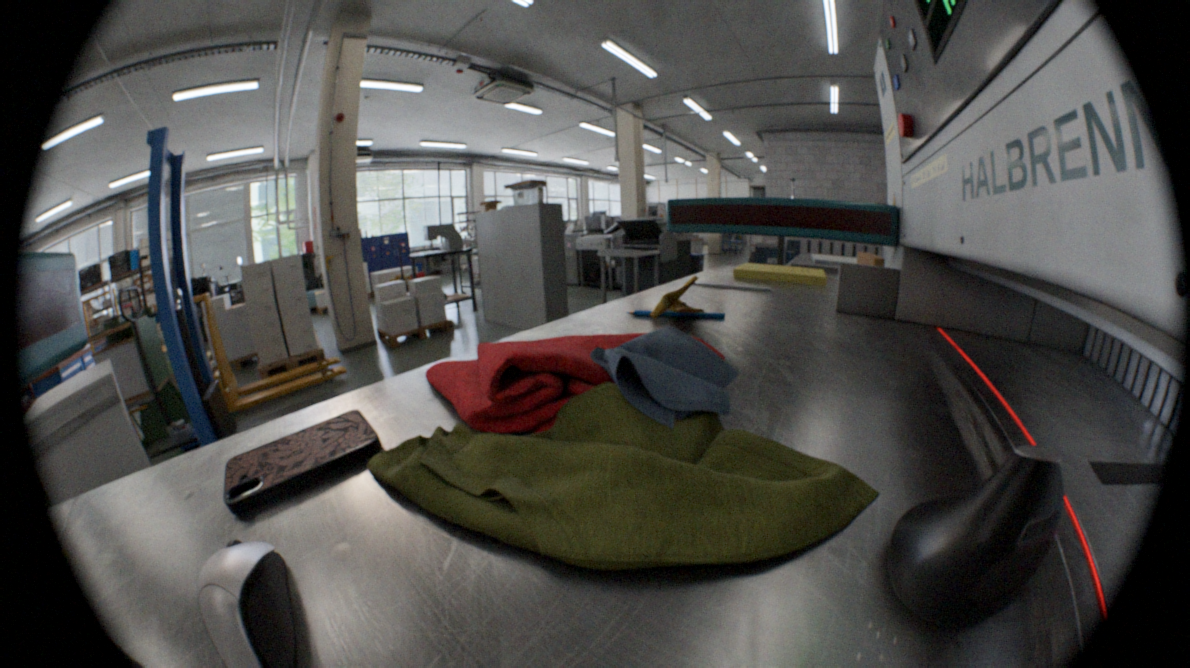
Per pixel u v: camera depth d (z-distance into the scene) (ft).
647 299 2.334
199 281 10.581
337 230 8.709
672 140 31.023
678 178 60.357
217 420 3.164
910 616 0.204
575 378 0.892
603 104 21.805
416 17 8.279
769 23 9.561
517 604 0.364
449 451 0.687
